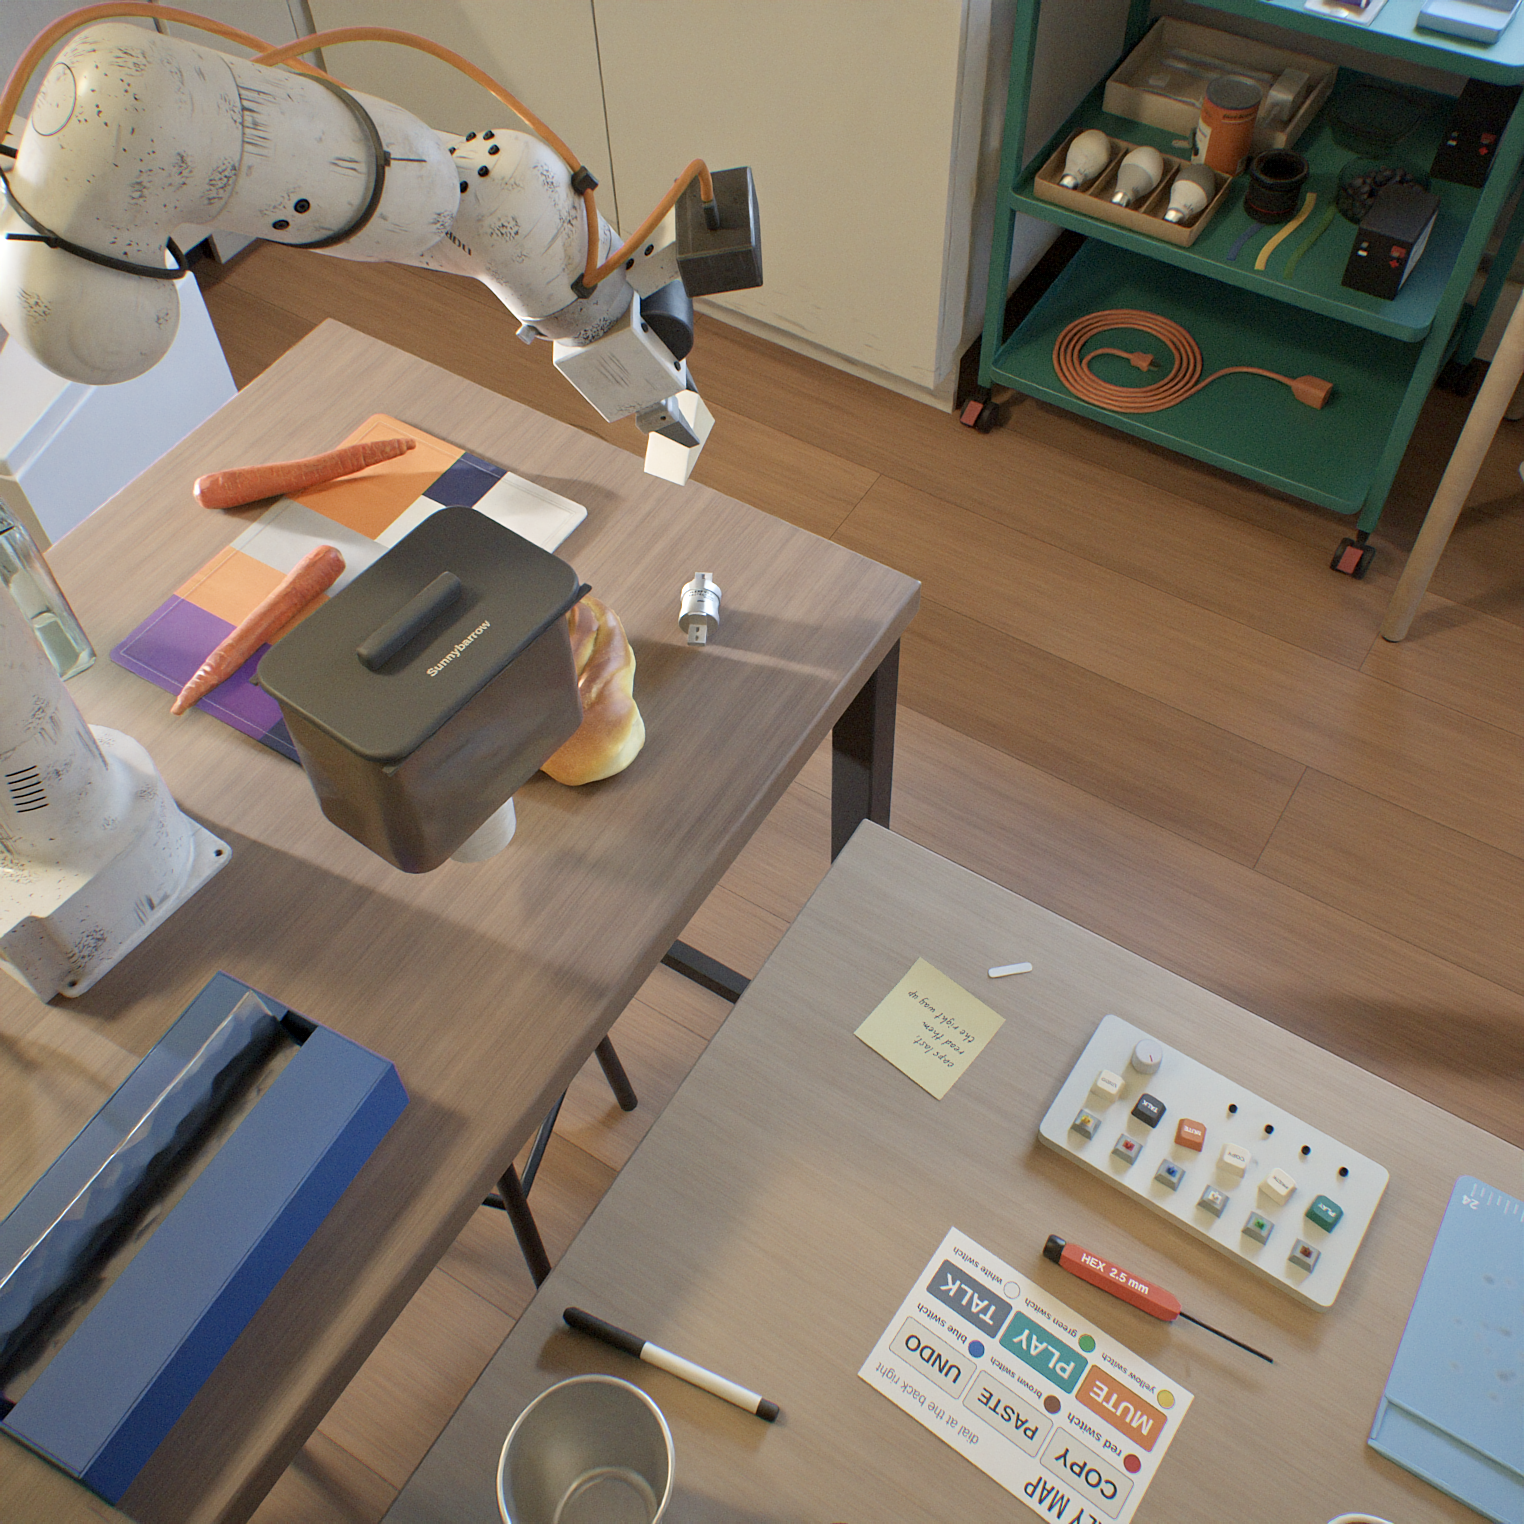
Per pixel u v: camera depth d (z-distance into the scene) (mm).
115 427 1904
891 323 2527
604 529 1273
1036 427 2667
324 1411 914
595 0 2419
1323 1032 2018
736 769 1133
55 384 1820
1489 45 1909
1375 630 2396
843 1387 1025
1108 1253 1071
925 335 2505
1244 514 2540
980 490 2584
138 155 770
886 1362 1032
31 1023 1030
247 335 2835
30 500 1797
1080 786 2242
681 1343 1042
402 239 879
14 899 994
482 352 2802
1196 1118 1112
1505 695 2321
